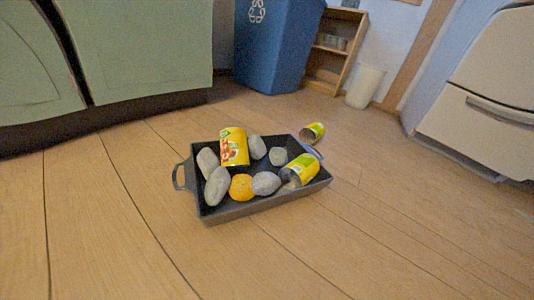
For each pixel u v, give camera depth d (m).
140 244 0.236
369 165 0.587
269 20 0.838
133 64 0.417
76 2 0.252
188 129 0.551
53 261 0.176
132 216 0.270
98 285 0.174
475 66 0.575
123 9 0.325
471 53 0.566
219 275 0.229
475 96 0.619
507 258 0.322
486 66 0.549
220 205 0.328
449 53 0.772
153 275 0.207
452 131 0.746
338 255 0.288
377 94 1.493
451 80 0.665
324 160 0.554
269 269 0.250
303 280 0.244
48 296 0.151
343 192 0.437
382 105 1.496
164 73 0.508
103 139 0.419
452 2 0.854
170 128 0.535
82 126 0.407
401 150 0.780
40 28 0.235
